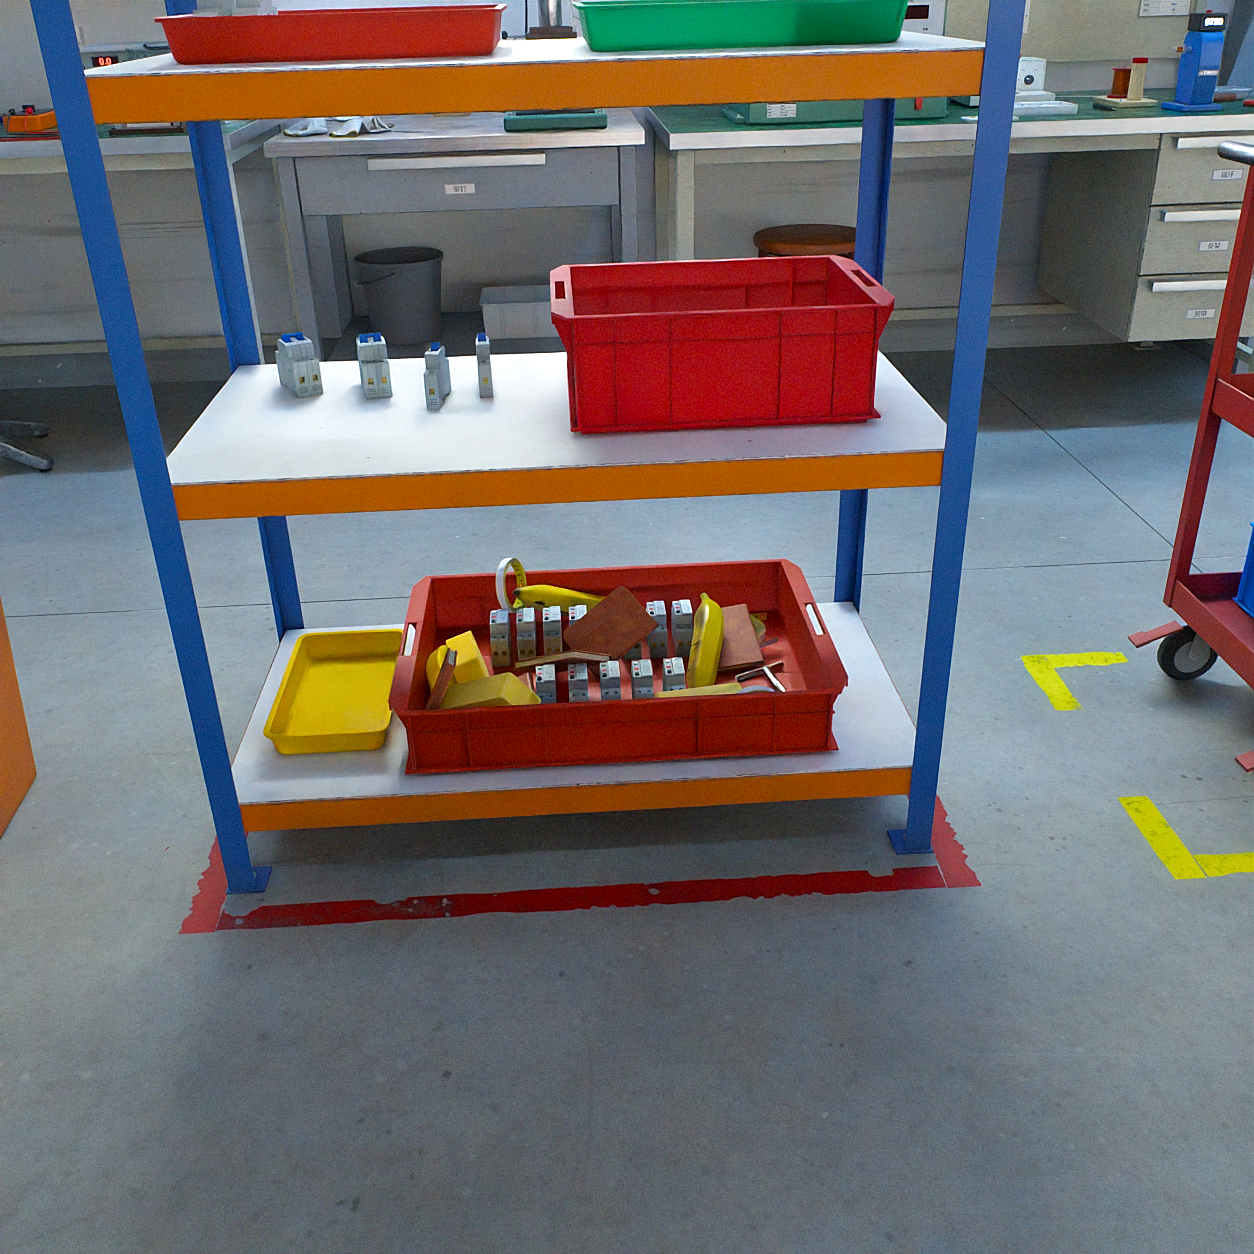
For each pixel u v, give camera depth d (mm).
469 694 1626
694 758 1652
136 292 3671
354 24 1281
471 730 1603
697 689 1651
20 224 3562
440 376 1598
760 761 1642
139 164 2828
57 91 1185
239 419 1581
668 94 1222
